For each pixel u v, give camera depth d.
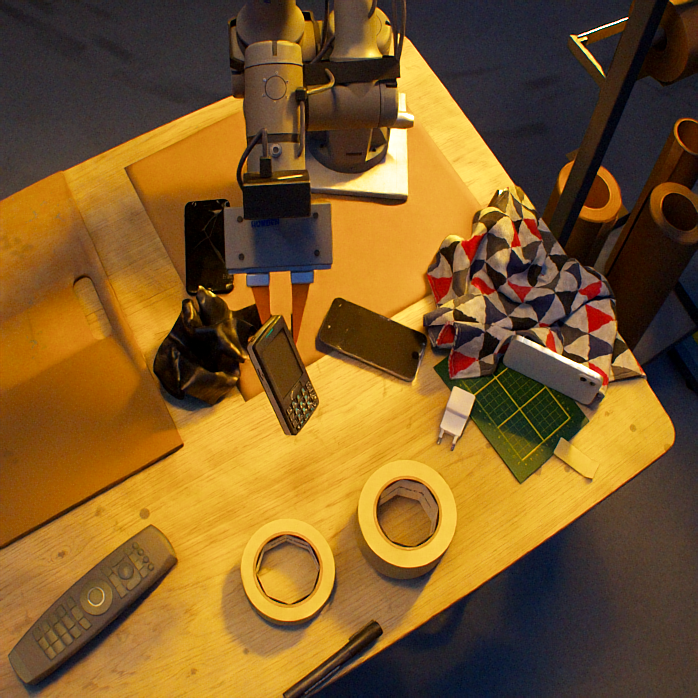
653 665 1.709
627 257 1.569
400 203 1.244
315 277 1.178
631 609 1.761
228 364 1.097
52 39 2.343
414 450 1.081
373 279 1.184
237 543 1.011
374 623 0.968
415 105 1.330
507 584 1.770
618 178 2.275
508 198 1.191
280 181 0.813
